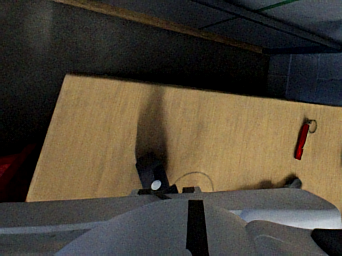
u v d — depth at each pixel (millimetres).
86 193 230
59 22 881
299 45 1164
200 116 303
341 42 960
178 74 1131
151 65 1062
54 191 216
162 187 224
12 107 796
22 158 682
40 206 122
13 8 812
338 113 471
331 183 445
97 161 236
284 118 386
